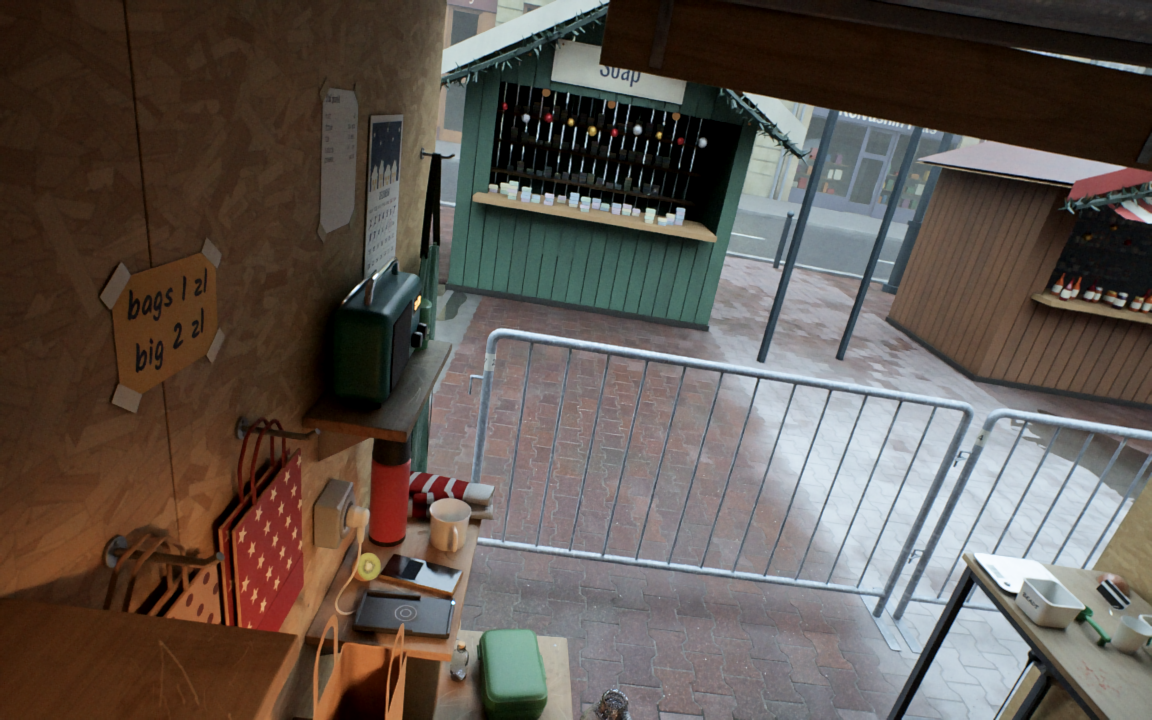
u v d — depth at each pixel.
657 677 2.406
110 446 0.494
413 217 1.432
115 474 0.505
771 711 2.343
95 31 0.414
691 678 2.426
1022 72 1.483
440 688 1.428
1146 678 1.546
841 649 2.699
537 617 2.586
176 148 0.519
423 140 1.410
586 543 3.083
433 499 1.419
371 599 1.165
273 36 0.653
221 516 0.703
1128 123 1.528
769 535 3.402
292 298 0.812
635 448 4.051
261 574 0.755
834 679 2.534
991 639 2.916
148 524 0.562
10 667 0.363
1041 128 1.533
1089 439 2.554
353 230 1.018
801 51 1.467
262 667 0.391
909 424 5.224
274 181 0.708
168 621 0.410
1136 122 1.528
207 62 0.544
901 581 3.216
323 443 0.995
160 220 0.513
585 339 5.794
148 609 0.582
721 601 2.857
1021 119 1.525
